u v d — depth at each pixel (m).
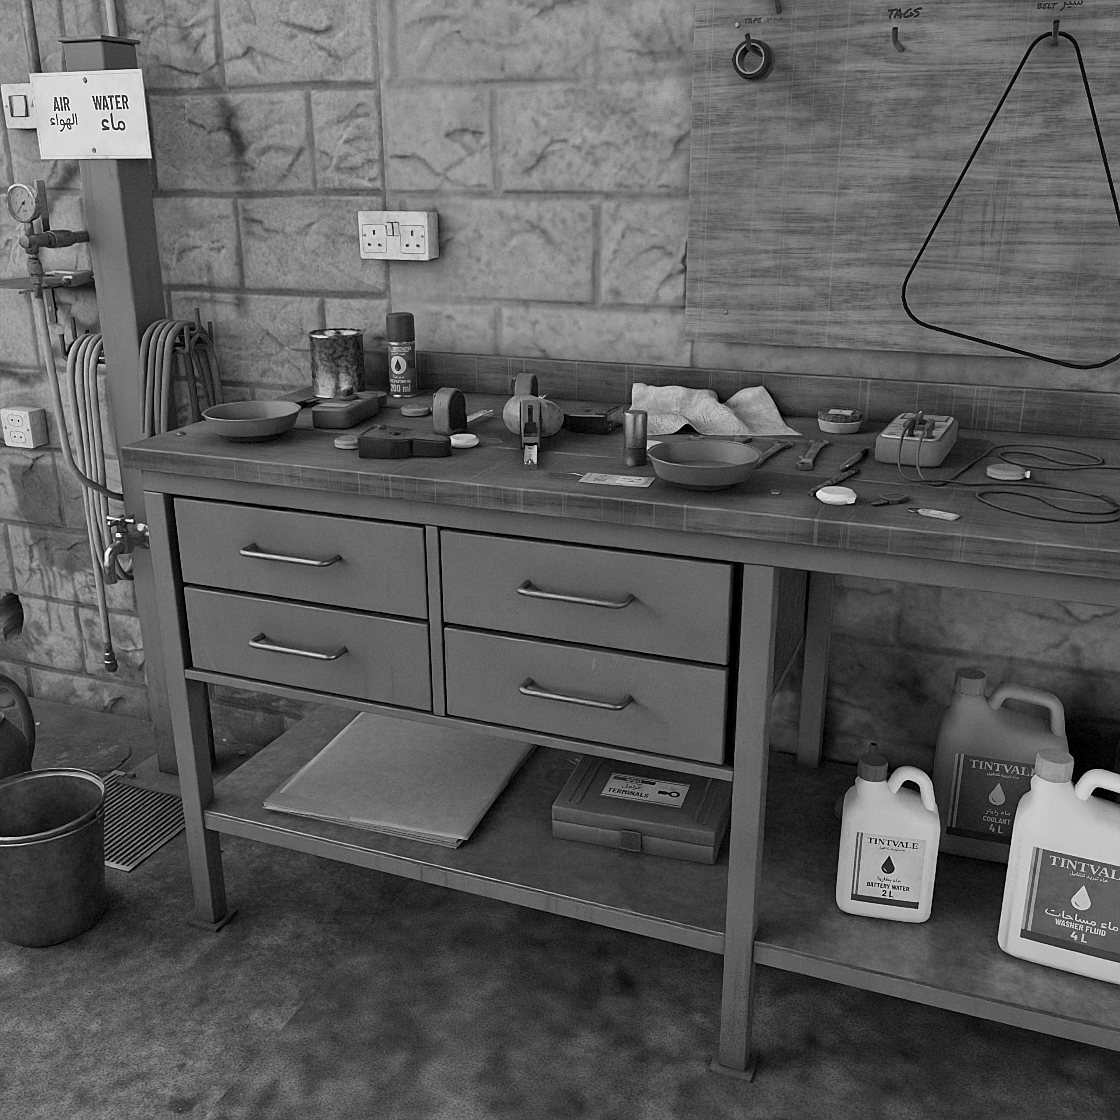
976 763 1.787
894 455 1.642
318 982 1.928
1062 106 1.666
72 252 2.470
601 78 1.952
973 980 1.573
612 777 1.974
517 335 2.143
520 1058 1.761
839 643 2.096
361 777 2.075
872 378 1.905
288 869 2.235
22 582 2.842
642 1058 1.760
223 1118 1.657
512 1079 1.721
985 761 1.781
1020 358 1.836
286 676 1.829
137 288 2.214
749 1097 1.685
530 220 2.066
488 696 1.694
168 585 1.862
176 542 1.851
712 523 1.457
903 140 1.758
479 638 1.669
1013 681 1.997
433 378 2.198
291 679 1.827
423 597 1.684
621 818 1.856
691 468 1.485
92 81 2.088
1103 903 1.529
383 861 1.875
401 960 1.978
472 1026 1.828
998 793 1.790
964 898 1.746
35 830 2.139
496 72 2.013
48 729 2.795
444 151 2.085
